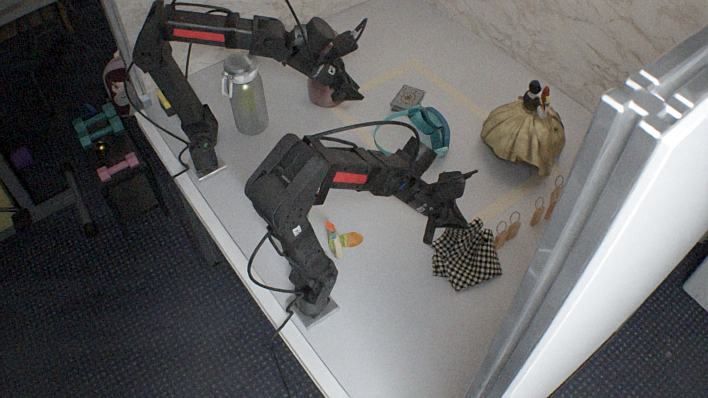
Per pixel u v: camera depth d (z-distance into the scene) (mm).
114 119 2228
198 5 1013
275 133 1405
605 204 226
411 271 1132
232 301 2073
